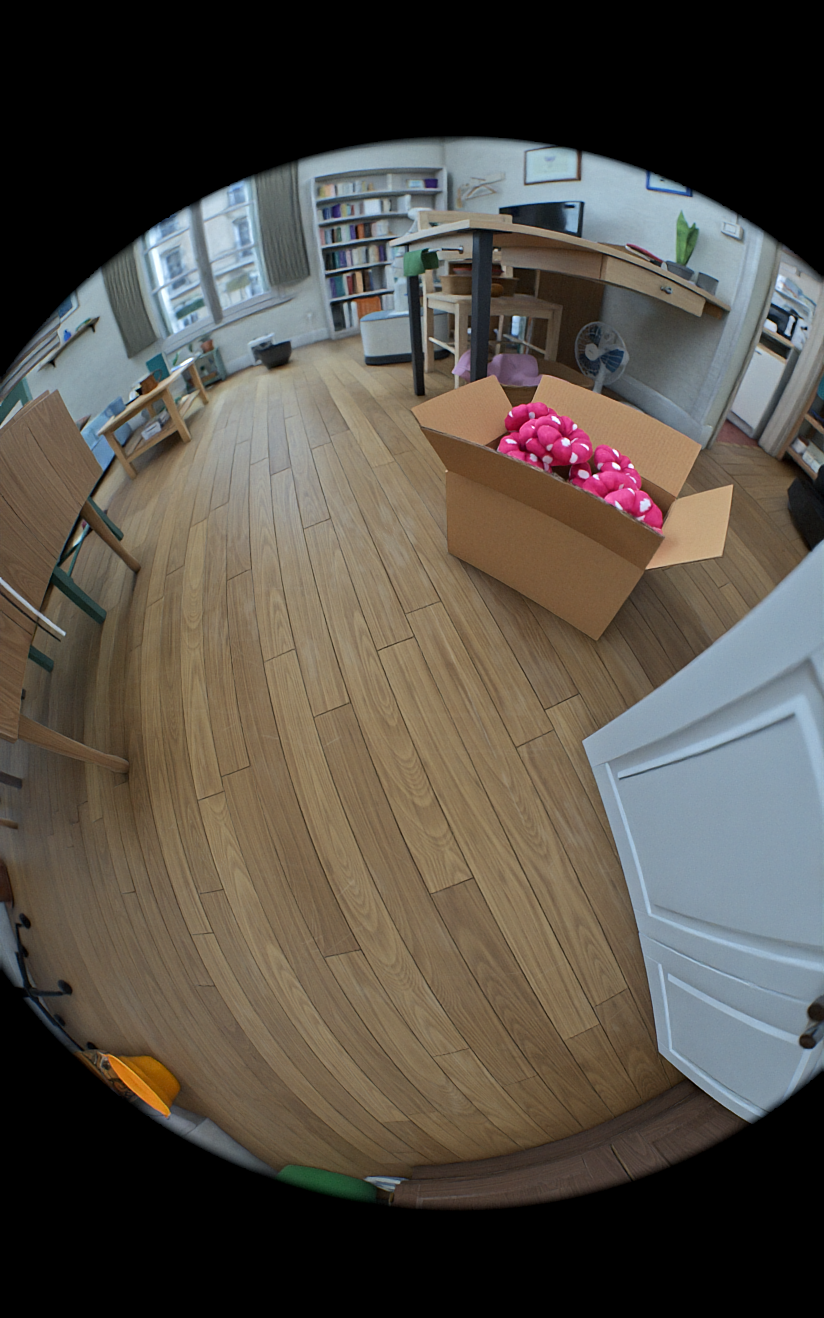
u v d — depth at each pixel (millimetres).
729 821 241
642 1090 238
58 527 328
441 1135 211
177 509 883
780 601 161
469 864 506
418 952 443
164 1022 273
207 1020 317
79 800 491
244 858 494
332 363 1417
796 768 163
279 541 773
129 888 428
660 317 689
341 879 491
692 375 795
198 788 539
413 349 892
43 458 216
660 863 371
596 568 512
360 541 761
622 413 500
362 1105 258
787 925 140
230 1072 243
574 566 541
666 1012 313
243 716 599
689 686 285
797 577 141
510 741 585
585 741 564
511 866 503
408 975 423
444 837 523
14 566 204
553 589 623
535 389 787
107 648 667
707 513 422
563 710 605
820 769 140
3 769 460
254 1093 219
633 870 450
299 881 485
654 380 983
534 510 498
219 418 1212
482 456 411
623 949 429
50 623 216
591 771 562
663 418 1076
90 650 667
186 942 402
